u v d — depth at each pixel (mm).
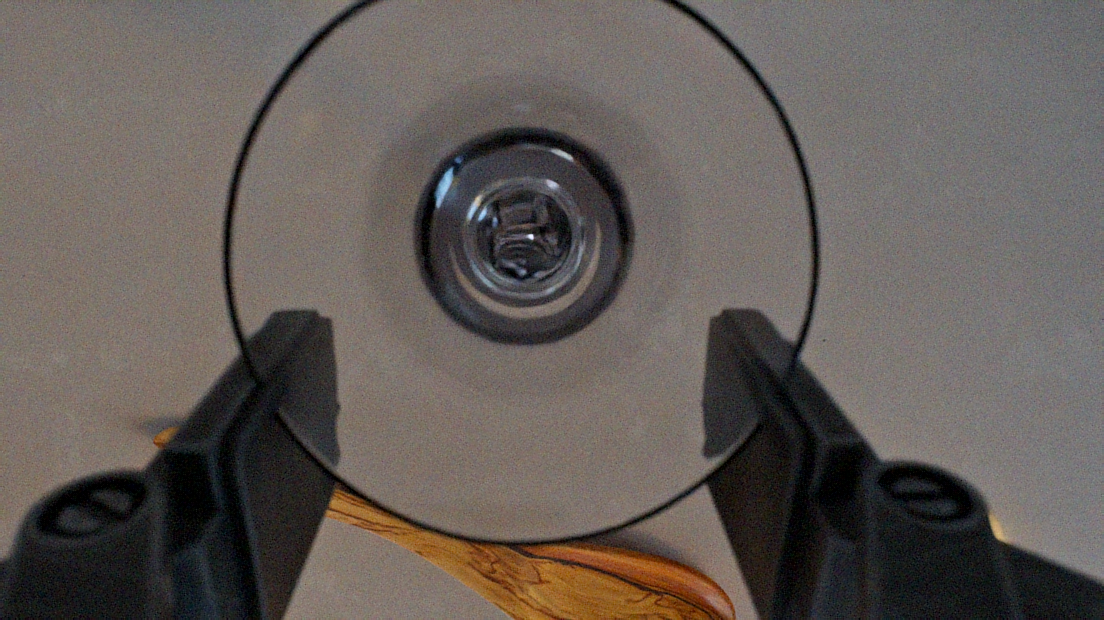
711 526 277
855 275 267
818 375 271
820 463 78
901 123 260
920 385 274
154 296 253
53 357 253
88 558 62
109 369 255
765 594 89
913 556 64
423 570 273
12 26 238
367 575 272
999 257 269
